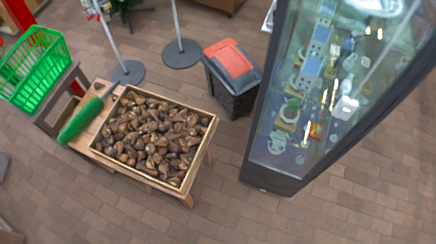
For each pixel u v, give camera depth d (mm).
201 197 1724
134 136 1150
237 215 1673
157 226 1625
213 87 1953
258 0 2694
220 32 2437
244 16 2555
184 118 1213
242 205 1702
